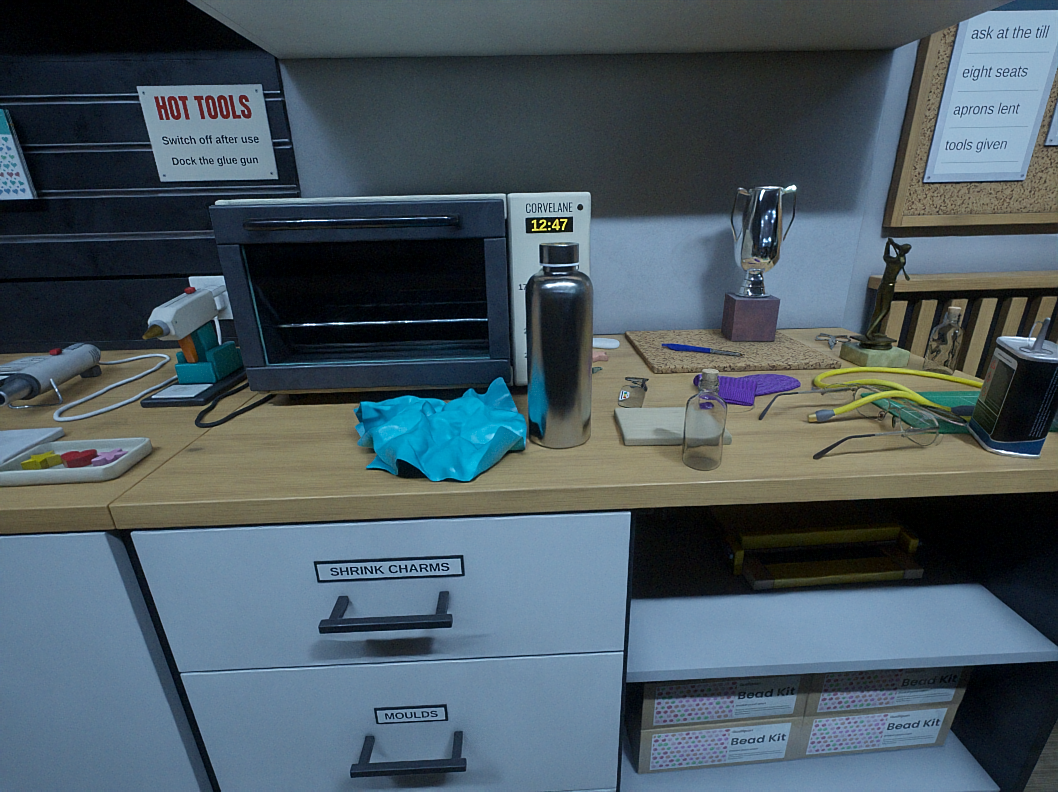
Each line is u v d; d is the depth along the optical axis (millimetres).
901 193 984
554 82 909
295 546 509
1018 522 695
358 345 777
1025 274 1025
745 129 947
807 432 601
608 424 635
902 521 906
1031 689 685
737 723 741
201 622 537
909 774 756
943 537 820
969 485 514
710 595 746
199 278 984
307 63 885
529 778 642
